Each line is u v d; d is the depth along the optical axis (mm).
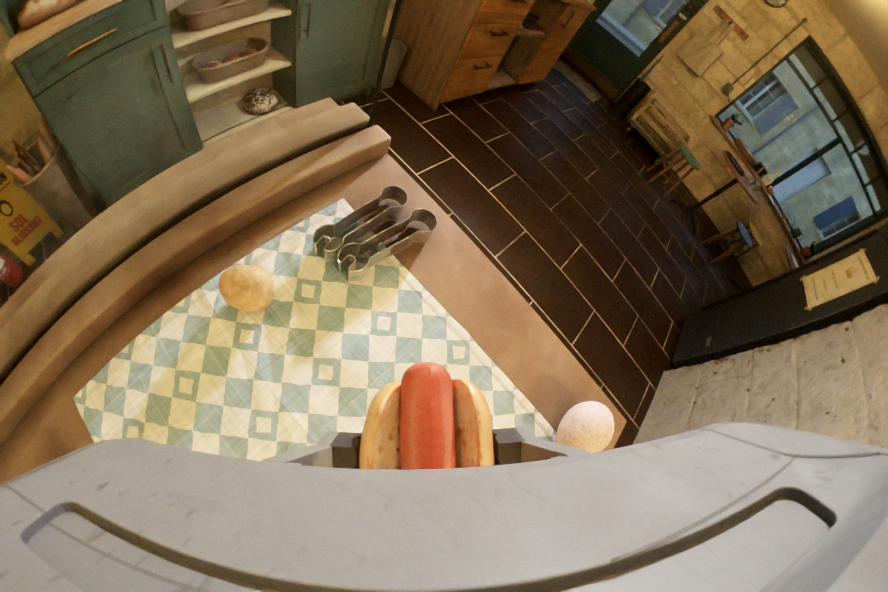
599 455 66
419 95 1771
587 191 2060
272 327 262
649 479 51
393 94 1720
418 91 1754
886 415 369
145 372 201
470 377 316
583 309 1636
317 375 264
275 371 250
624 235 2049
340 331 285
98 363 182
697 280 2315
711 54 1905
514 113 2100
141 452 52
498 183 1736
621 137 2714
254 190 269
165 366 211
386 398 102
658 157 2744
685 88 2371
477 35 1326
